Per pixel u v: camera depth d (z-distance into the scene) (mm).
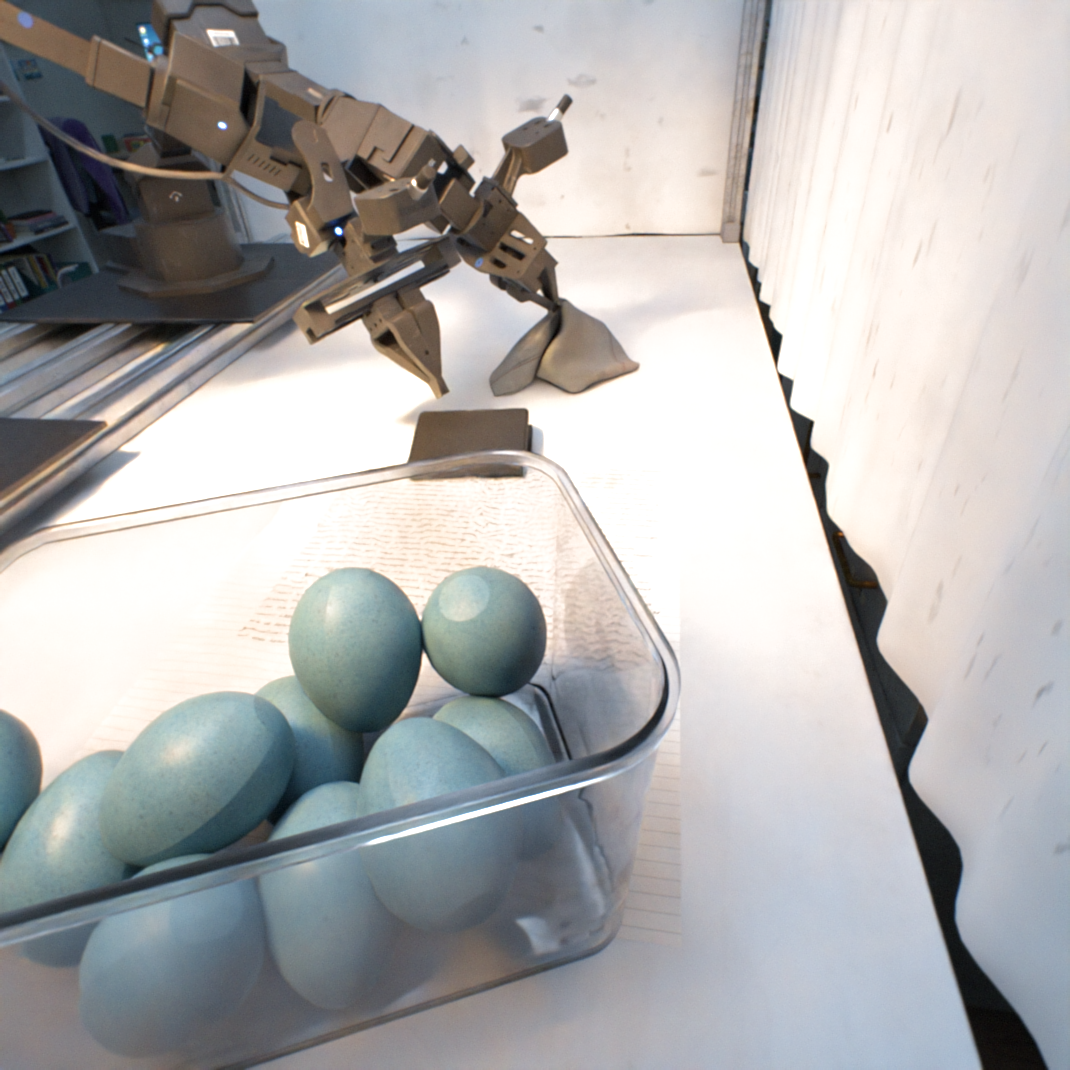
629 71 1101
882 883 290
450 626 290
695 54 1067
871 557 456
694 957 271
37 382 720
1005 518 289
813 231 625
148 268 947
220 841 251
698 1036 250
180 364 736
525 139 592
